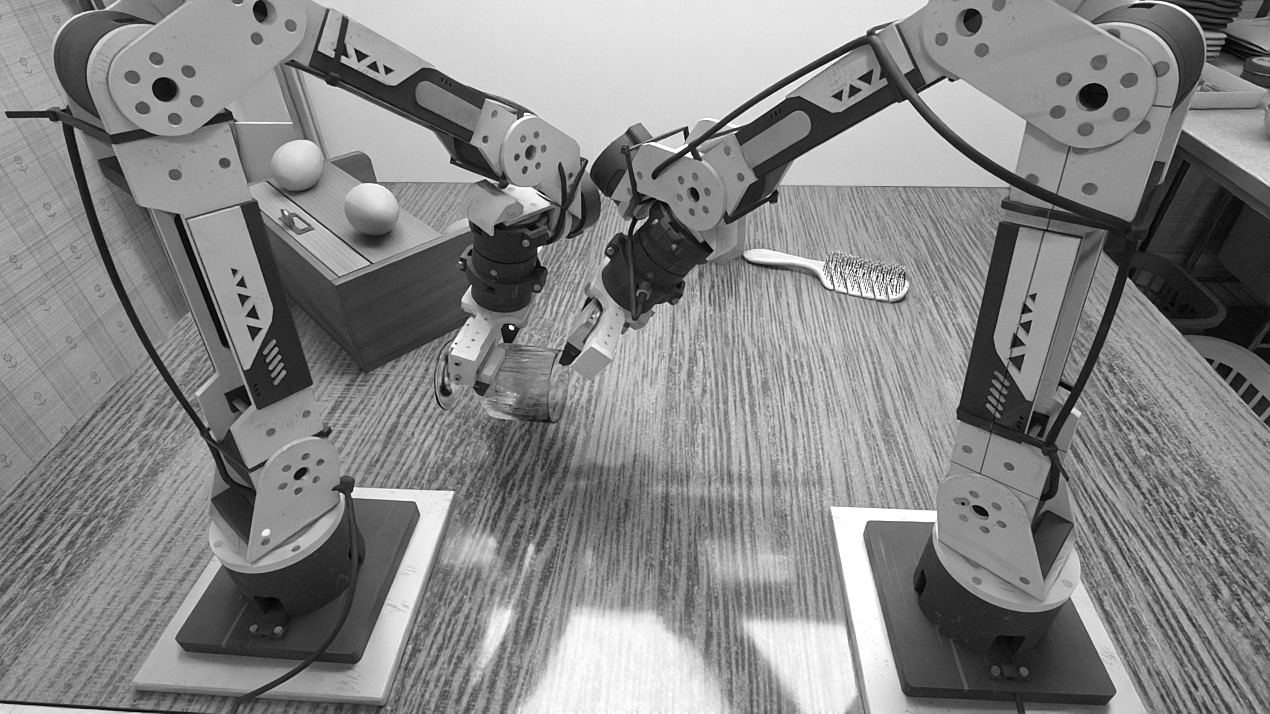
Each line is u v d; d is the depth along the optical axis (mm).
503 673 509
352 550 484
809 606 546
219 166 364
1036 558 426
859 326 841
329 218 835
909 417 713
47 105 1434
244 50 347
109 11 340
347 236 798
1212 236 2167
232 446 476
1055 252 331
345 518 527
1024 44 300
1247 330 2188
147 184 341
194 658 512
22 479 673
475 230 562
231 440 477
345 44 384
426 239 788
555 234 595
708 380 767
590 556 588
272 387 435
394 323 787
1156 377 754
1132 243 306
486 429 713
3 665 522
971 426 418
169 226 404
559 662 514
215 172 363
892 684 485
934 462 663
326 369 798
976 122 1074
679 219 503
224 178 368
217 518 506
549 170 547
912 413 718
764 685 497
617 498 637
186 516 632
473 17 1029
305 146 881
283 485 469
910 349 803
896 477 649
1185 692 487
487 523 618
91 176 1544
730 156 449
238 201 378
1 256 1347
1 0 1332
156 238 1738
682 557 585
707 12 1002
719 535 602
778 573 570
